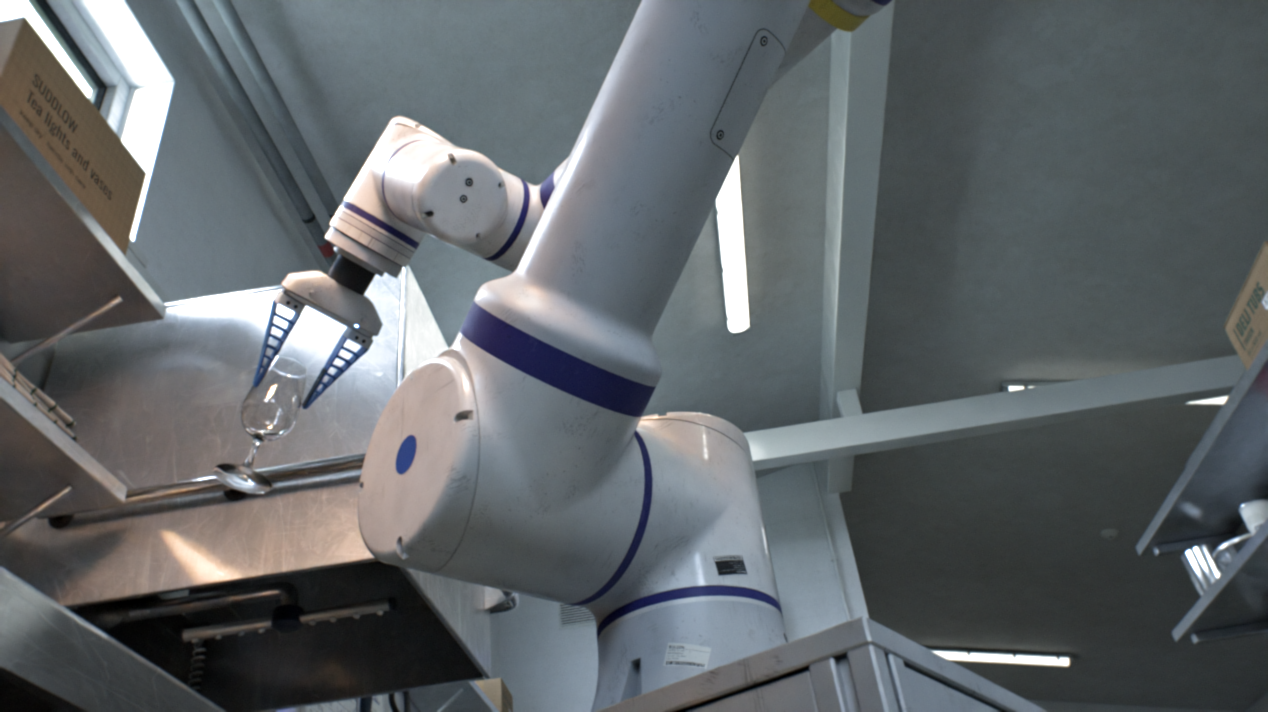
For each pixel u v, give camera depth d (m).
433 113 3.318
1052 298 4.677
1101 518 6.354
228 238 2.944
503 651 5.551
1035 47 3.581
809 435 4.842
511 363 0.724
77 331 1.892
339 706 3.164
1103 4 3.417
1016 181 4.107
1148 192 4.087
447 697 3.900
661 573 0.807
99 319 1.872
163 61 2.717
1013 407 4.794
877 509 6.544
